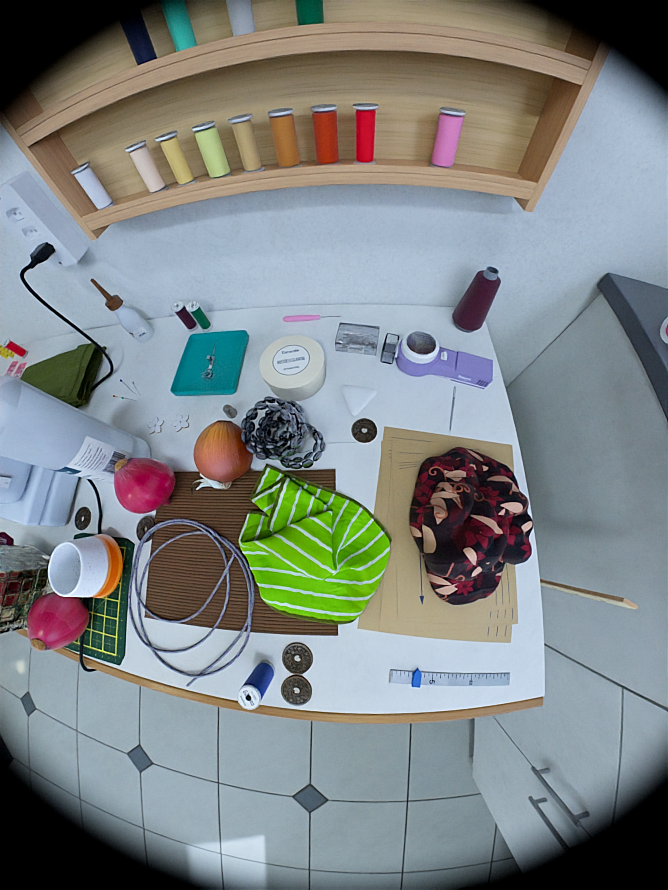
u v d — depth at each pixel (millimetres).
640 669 237
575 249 296
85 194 211
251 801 614
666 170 163
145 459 283
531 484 574
